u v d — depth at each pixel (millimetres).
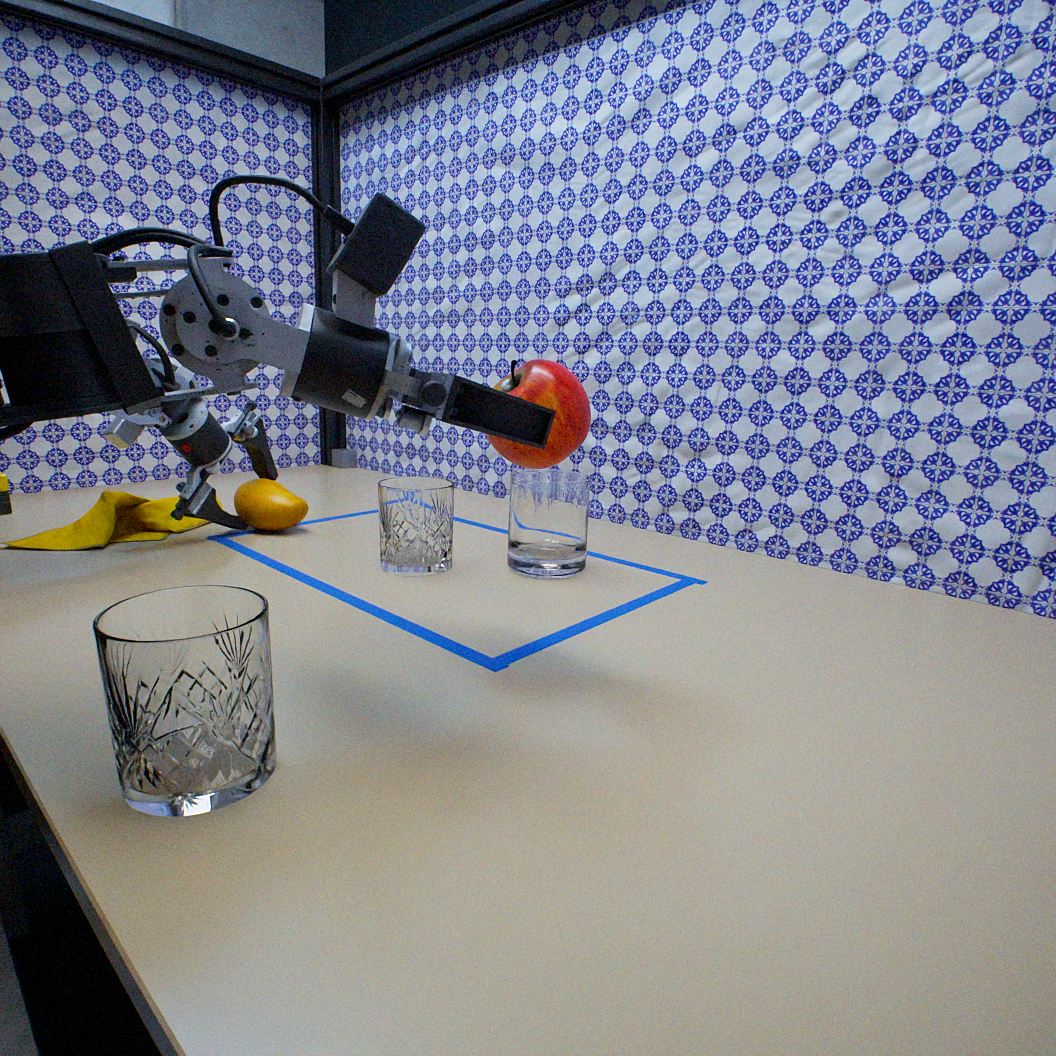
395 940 251
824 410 743
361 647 513
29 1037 477
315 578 671
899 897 279
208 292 307
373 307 390
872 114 662
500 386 450
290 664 480
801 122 709
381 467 1327
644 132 835
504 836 311
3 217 934
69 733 378
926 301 658
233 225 1180
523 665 493
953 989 235
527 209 980
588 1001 229
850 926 263
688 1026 220
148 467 1152
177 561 709
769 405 785
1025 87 575
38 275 295
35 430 1016
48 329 302
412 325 1197
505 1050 210
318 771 355
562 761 374
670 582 700
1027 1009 226
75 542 749
